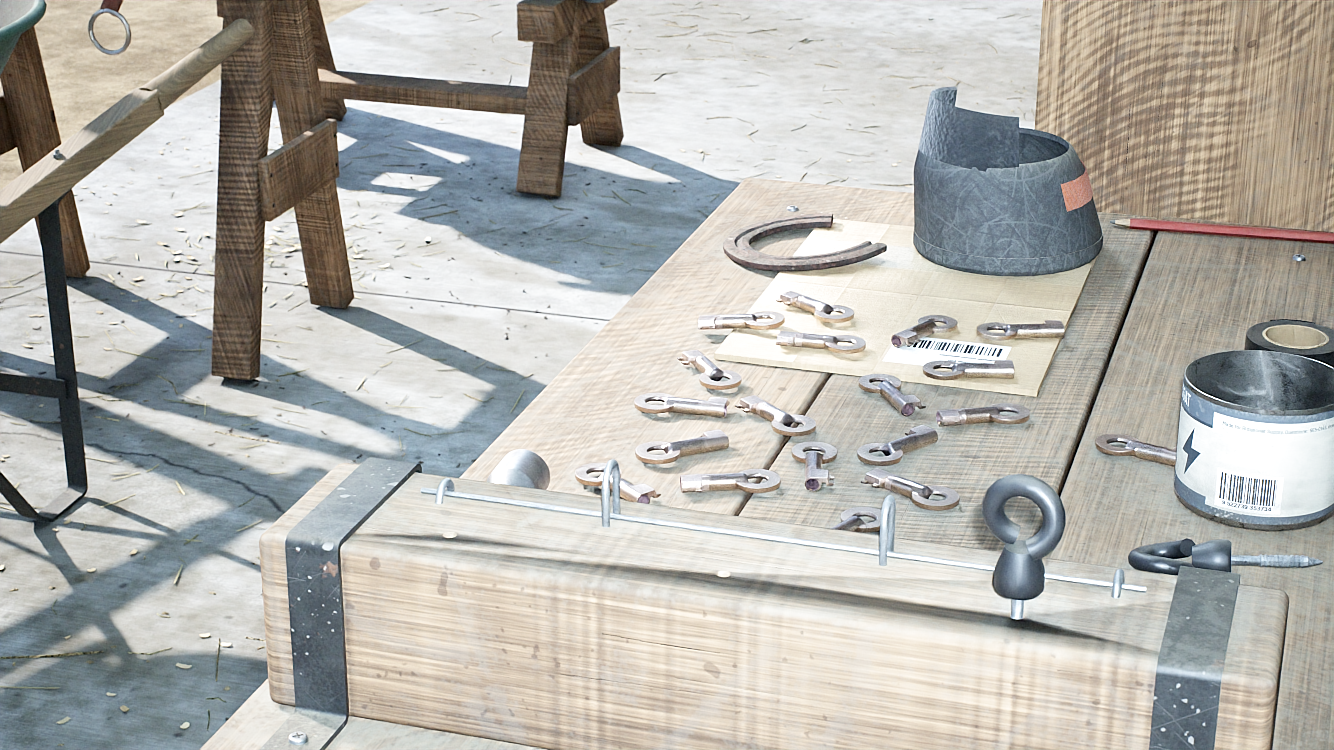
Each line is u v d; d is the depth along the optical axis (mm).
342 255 3984
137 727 2727
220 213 3670
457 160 4874
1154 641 968
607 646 1024
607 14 6116
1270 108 1798
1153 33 1804
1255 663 951
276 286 4147
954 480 1334
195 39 5854
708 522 1073
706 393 1455
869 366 1485
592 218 4514
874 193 1842
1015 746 981
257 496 3323
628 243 4374
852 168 4828
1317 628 1169
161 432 3536
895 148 4965
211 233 4422
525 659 1040
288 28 3736
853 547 1043
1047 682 965
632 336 1547
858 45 5810
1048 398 1449
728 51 5749
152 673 2846
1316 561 1203
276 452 3468
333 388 3702
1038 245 1637
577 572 1025
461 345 3879
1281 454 1253
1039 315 1573
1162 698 948
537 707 1047
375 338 3908
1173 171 1838
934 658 977
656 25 6002
